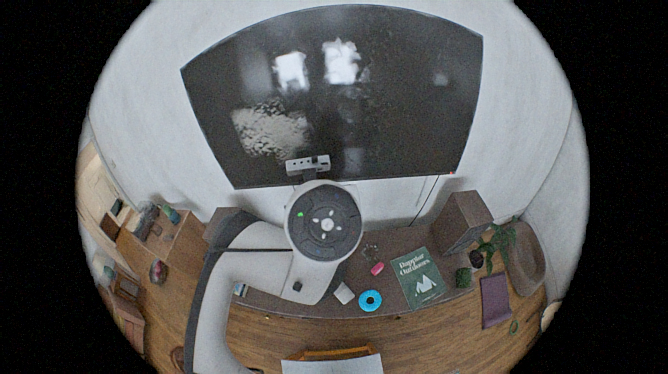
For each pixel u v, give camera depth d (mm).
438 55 241
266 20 201
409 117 373
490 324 425
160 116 392
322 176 525
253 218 190
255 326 791
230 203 803
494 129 430
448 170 490
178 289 900
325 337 748
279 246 170
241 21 234
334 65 294
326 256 129
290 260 164
